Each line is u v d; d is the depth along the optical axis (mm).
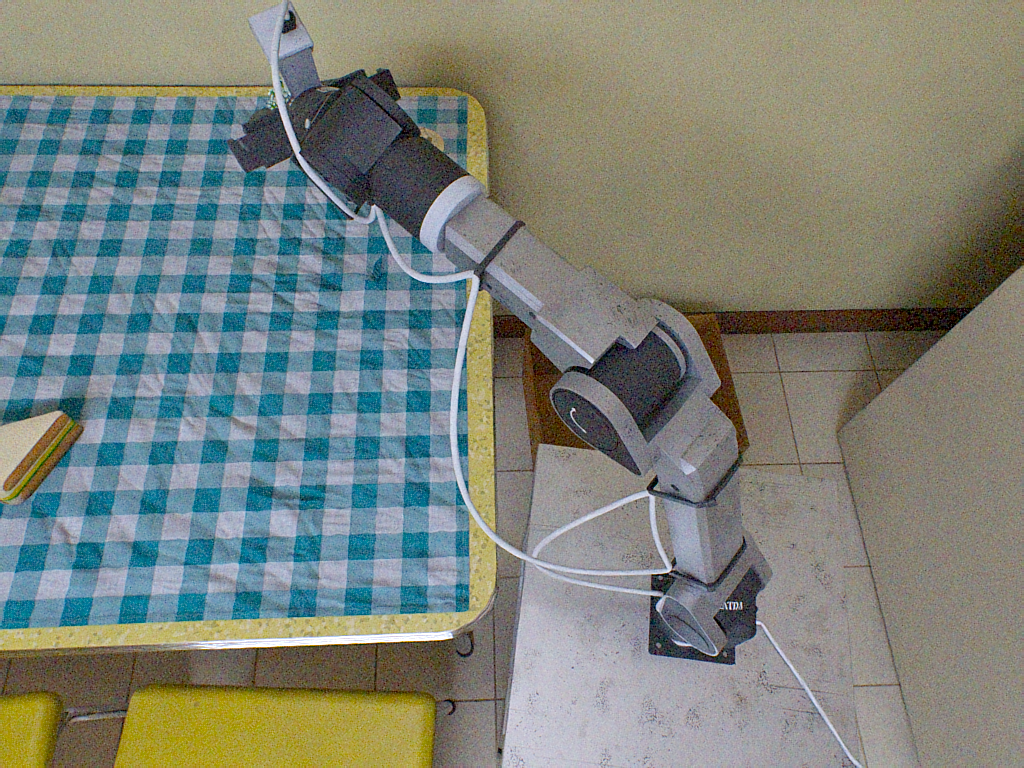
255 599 736
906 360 1745
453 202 477
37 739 926
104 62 1025
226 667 1401
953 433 1209
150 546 756
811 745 732
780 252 1489
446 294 902
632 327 467
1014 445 1071
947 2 992
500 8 972
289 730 936
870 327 1758
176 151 986
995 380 1108
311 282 903
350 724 942
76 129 997
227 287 896
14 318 867
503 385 1681
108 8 952
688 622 635
